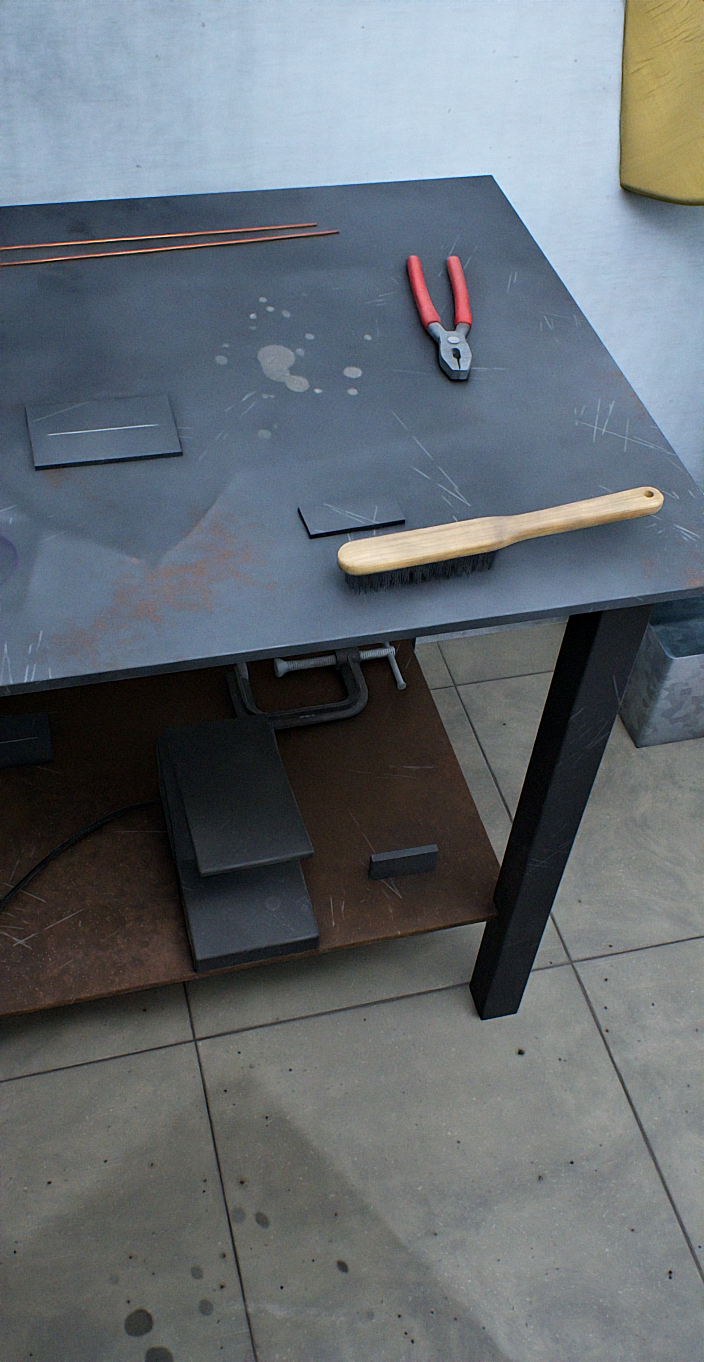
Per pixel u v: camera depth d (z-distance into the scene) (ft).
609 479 3.561
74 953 4.655
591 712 3.897
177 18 4.185
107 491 3.396
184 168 4.563
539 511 3.265
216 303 4.023
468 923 4.859
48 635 3.036
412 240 4.351
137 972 4.619
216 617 3.111
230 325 3.948
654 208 5.169
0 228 4.233
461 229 4.419
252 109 4.469
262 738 4.819
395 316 4.039
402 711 5.525
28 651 2.998
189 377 3.757
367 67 4.461
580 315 4.105
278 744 5.359
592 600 3.233
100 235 4.244
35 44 4.134
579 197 5.046
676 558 3.357
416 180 4.629
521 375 3.868
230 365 3.810
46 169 4.444
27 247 4.158
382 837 5.075
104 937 4.705
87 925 4.734
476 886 4.950
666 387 5.886
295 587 3.199
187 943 4.708
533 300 4.148
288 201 4.472
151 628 3.073
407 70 4.503
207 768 4.672
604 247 5.246
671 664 5.917
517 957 4.985
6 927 4.710
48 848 4.947
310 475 3.495
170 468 3.476
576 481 3.547
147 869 4.910
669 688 6.049
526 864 4.483
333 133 4.605
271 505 3.402
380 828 5.104
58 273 4.076
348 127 4.603
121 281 4.070
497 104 4.679
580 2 4.474
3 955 4.634
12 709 5.398
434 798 5.221
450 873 4.982
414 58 4.478
